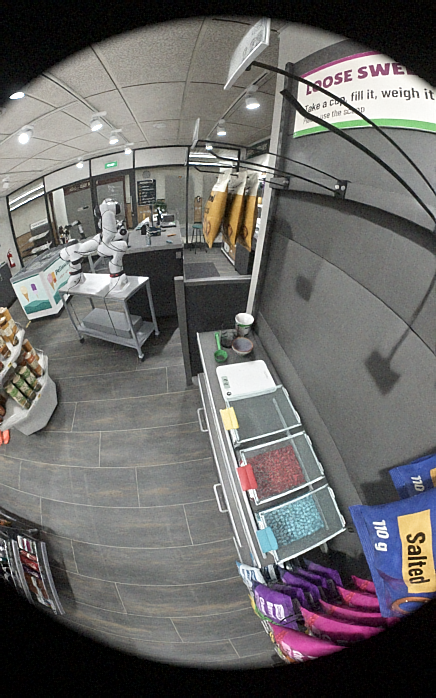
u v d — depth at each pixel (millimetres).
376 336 333
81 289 1396
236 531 573
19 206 2019
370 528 70
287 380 741
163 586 475
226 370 794
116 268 1299
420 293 218
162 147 2598
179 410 1479
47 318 2159
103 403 1420
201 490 1043
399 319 272
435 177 102
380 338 323
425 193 138
